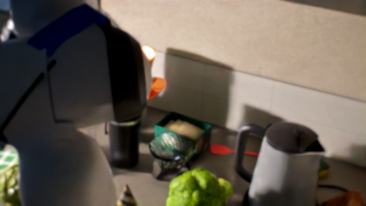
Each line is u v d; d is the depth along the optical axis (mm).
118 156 1415
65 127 604
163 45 1602
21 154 605
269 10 1416
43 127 601
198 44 1551
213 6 1479
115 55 601
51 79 585
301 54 1433
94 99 598
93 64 595
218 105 1607
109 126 1384
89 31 627
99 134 1572
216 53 1539
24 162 595
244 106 1571
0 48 600
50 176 580
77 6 652
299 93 1479
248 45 1486
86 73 592
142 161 1472
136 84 605
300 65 1448
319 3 1042
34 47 596
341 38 1369
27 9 639
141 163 1465
